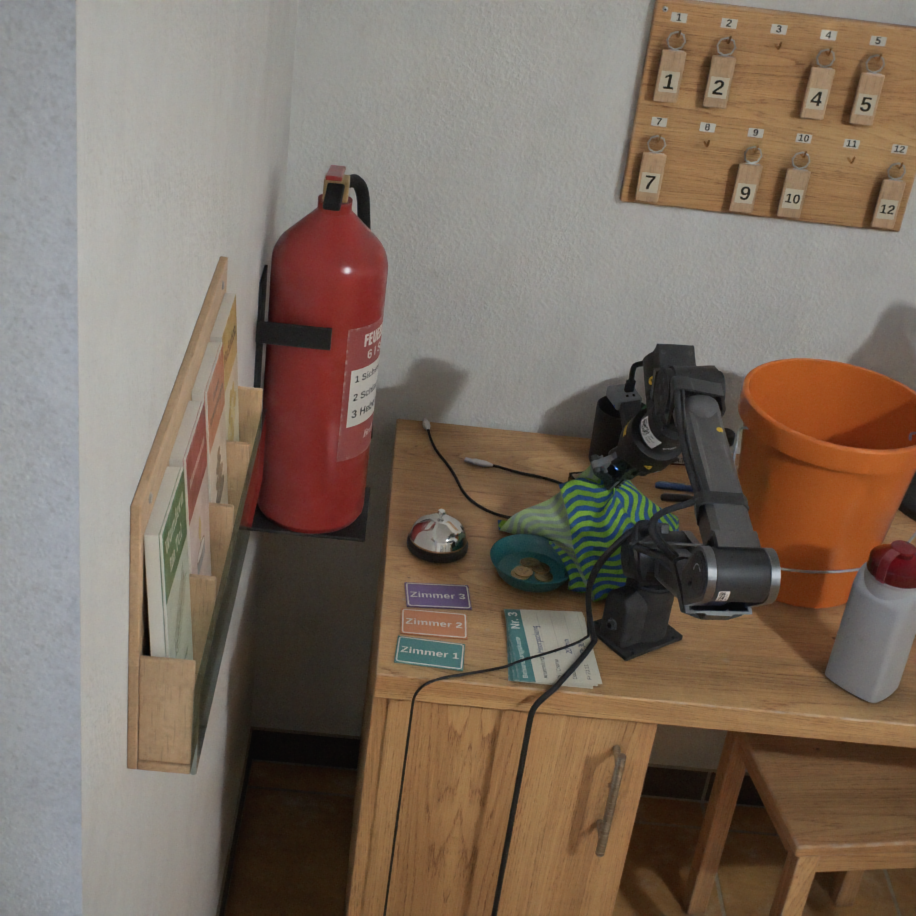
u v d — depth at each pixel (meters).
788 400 2.142
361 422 2.046
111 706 1.093
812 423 2.163
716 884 2.655
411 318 2.347
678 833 2.753
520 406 2.423
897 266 2.297
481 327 2.354
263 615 2.633
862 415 2.135
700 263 2.297
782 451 1.947
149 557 1.117
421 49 2.138
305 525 2.092
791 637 2.014
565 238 2.279
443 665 1.875
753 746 2.291
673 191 2.224
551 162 2.220
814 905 2.636
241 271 1.709
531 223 2.267
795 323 2.346
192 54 1.155
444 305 2.336
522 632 1.945
